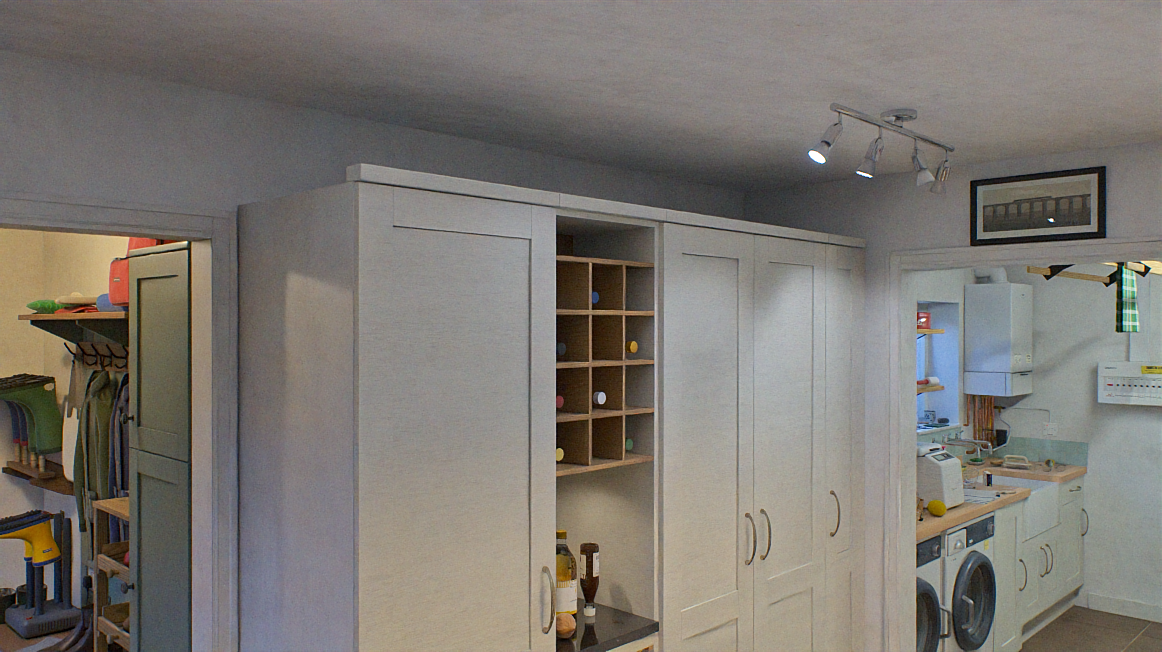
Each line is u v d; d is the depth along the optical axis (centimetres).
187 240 233.7
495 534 222.3
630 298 275.1
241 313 232.3
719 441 290.4
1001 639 467.0
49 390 421.5
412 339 204.3
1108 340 561.4
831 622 342.2
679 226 273.6
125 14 173.7
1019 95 233.8
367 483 195.1
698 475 282.4
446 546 211.5
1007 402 603.7
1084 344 570.9
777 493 315.6
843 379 349.6
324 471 203.3
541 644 232.8
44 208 200.6
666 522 269.7
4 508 455.7
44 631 382.8
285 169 243.3
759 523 306.1
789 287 320.7
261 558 224.9
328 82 221.9
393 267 200.5
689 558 279.2
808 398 330.6
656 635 269.7
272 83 222.9
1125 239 295.4
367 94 233.4
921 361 589.0
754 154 314.3
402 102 241.7
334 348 200.1
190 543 237.9
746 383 300.1
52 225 201.7
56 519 403.8
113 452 364.5
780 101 240.2
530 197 227.6
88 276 418.2
